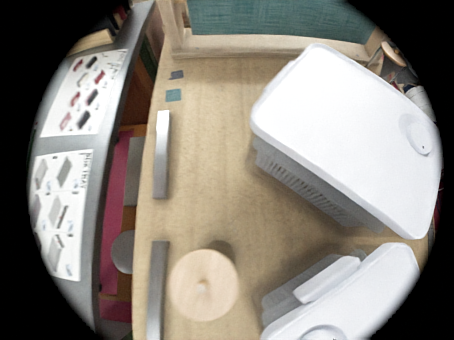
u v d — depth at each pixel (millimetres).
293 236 352
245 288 323
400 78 312
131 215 989
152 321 281
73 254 303
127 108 1157
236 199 371
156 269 307
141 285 320
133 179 1004
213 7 376
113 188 1234
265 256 340
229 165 392
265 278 329
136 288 318
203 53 473
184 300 157
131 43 465
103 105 399
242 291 322
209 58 484
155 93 446
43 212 323
